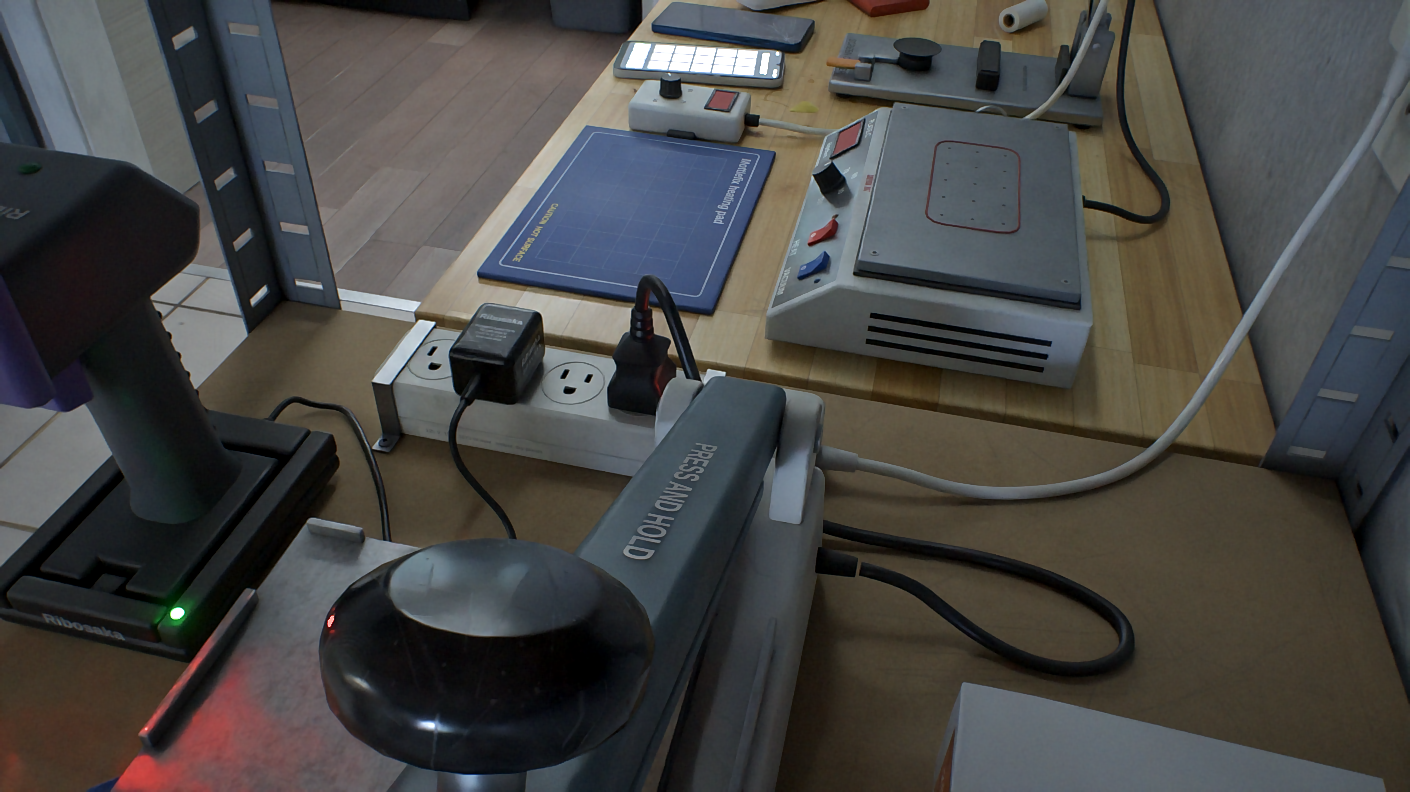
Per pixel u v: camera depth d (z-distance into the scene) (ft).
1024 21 3.698
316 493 1.626
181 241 1.283
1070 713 1.198
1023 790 1.122
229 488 1.546
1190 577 1.601
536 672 0.457
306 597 1.214
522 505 1.663
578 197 2.674
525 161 8.803
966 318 2.076
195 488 1.486
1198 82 3.243
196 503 1.494
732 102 2.975
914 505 1.697
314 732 1.081
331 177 8.467
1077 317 2.040
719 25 3.590
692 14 3.666
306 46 10.492
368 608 0.483
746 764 1.082
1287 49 2.483
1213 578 1.601
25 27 6.115
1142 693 1.436
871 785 1.315
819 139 3.018
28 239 1.079
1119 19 3.875
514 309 1.708
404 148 8.900
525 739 0.449
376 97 9.647
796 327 2.182
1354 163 1.823
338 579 1.236
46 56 6.210
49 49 6.198
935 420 1.862
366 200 8.207
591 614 0.494
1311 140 2.231
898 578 1.465
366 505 1.651
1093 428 2.084
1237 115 2.784
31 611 1.395
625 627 0.503
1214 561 1.628
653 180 2.758
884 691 1.422
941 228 2.211
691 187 2.737
